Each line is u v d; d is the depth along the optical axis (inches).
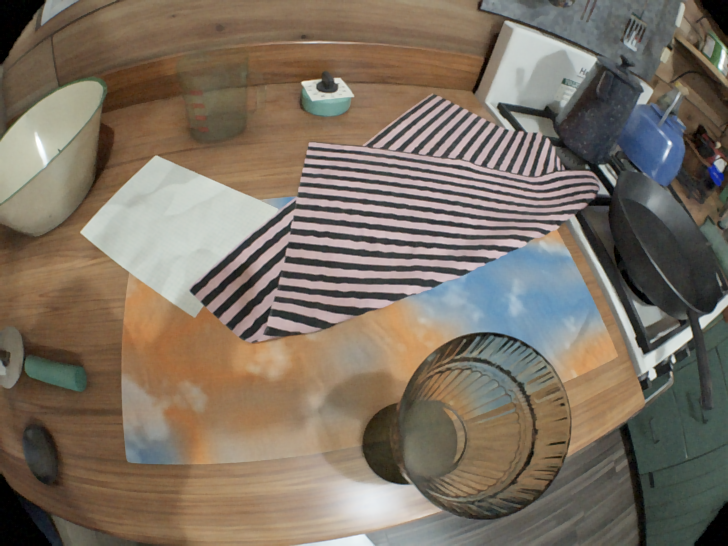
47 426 7.45
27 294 9.86
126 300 11.06
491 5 17.93
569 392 12.09
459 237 15.18
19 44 7.01
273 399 10.40
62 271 10.97
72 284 10.82
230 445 9.31
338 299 12.35
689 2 12.20
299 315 11.37
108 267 11.64
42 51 10.21
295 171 16.05
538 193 18.19
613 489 40.06
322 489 9.13
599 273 15.83
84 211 12.81
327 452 9.82
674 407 33.97
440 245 14.73
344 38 19.44
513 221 16.23
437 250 14.51
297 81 20.74
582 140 18.72
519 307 13.90
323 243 13.89
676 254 16.33
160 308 11.23
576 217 17.63
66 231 12.02
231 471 8.88
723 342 26.25
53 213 10.90
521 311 13.81
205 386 10.17
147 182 14.32
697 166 28.24
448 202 16.37
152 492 7.75
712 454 23.35
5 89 9.52
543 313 13.94
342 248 13.91
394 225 15.00
